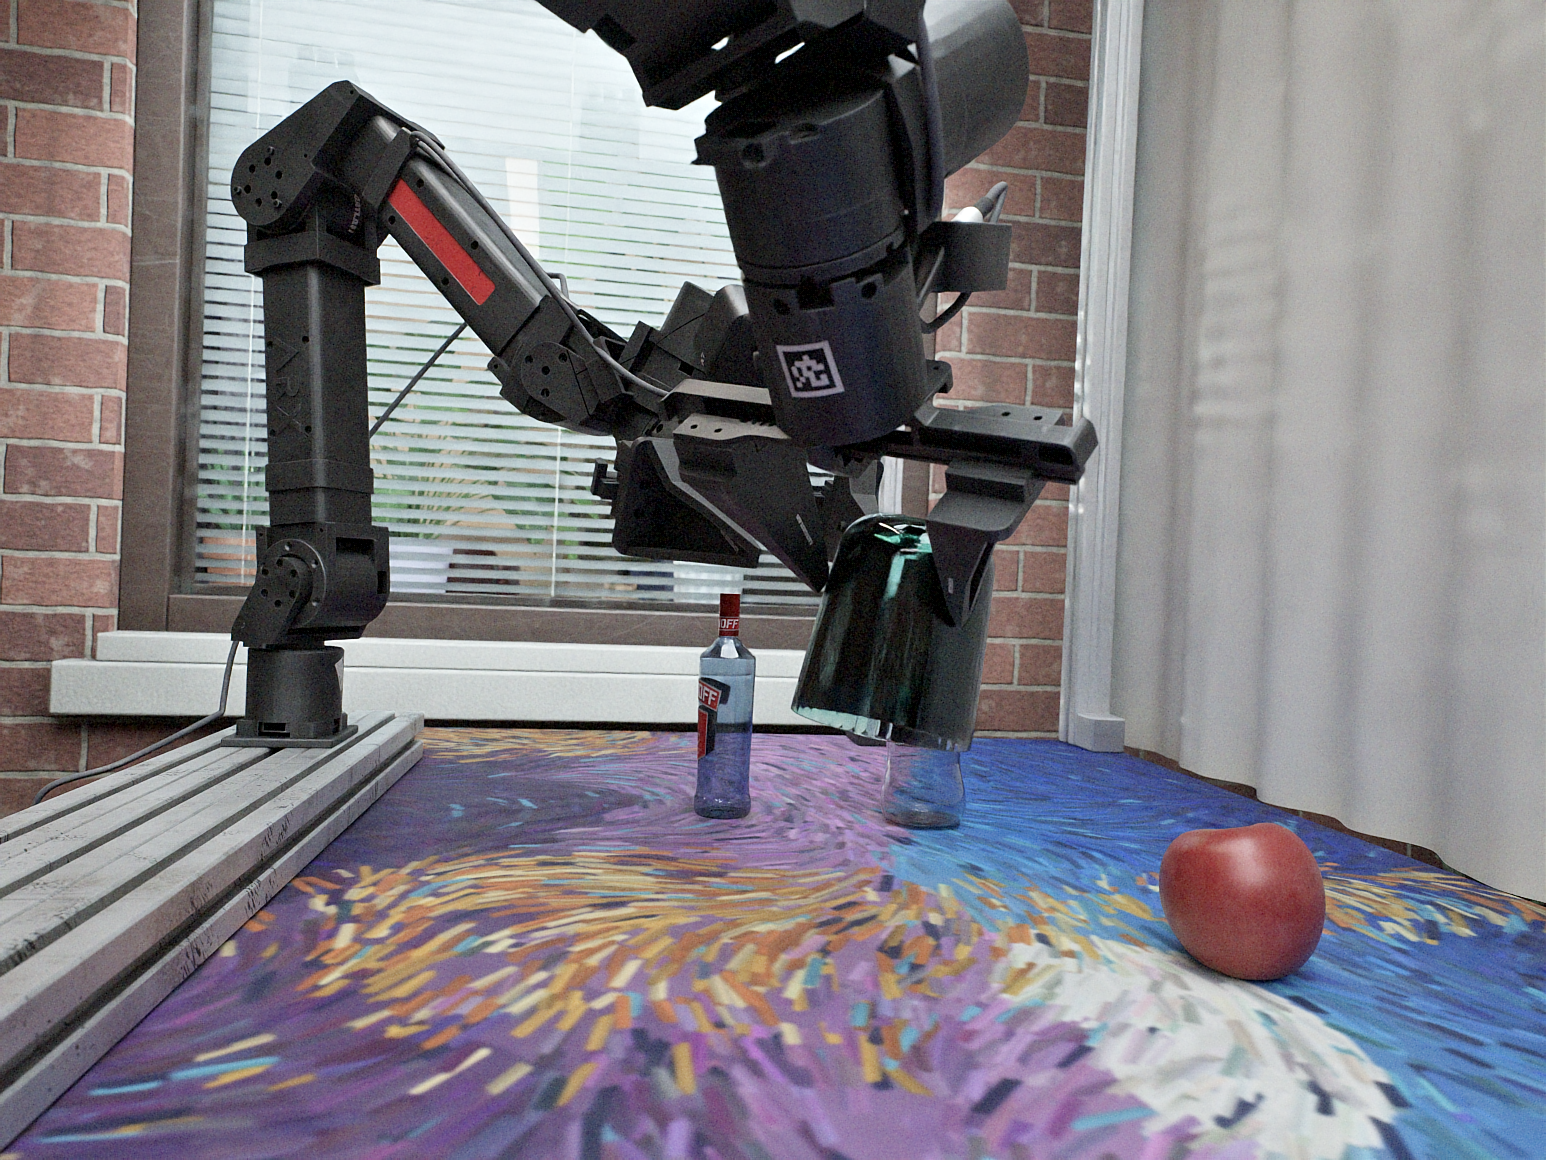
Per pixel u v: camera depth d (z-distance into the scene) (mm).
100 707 1426
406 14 1652
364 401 747
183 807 535
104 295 1461
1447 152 741
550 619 1599
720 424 413
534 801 761
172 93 1496
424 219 679
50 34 1445
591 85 1709
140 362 1493
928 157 328
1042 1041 397
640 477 518
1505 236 665
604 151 1726
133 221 1489
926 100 317
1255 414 956
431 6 1664
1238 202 979
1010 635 1706
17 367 1443
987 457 363
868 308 337
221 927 454
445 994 416
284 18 1631
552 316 636
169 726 1483
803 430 369
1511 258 660
